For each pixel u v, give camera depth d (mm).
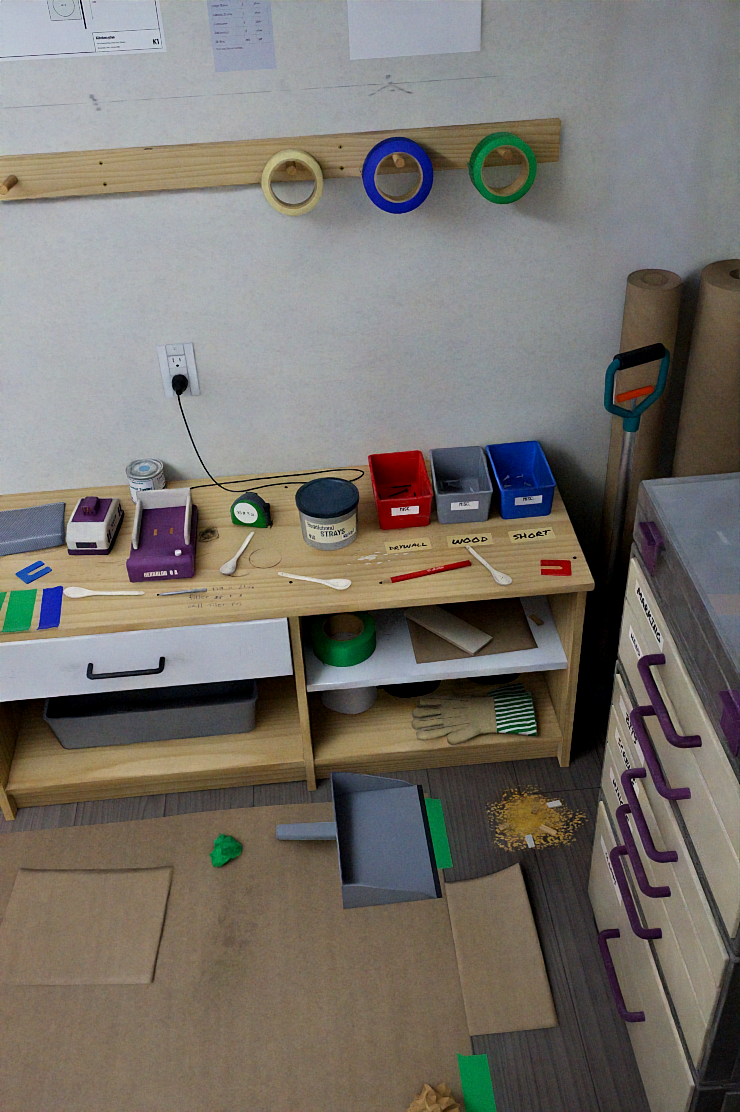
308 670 2144
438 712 2278
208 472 2207
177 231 1985
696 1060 1424
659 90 1909
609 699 2389
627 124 1939
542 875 2091
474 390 2236
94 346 2106
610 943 1838
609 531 2350
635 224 2052
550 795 2240
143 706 2357
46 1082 1821
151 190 1918
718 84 1912
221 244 2006
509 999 1898
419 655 2163
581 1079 1788
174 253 2009
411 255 2050
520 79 1877
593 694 2389
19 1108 1790
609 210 2031
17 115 1844
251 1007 1906
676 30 1852
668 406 2300
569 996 1899
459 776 2288
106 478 2288
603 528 2366
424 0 1789
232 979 1949
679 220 2055
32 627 1950
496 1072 1802
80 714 2346
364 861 2128
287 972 1955
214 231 1990
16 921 2059
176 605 1981
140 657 1991
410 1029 1864
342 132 1904
